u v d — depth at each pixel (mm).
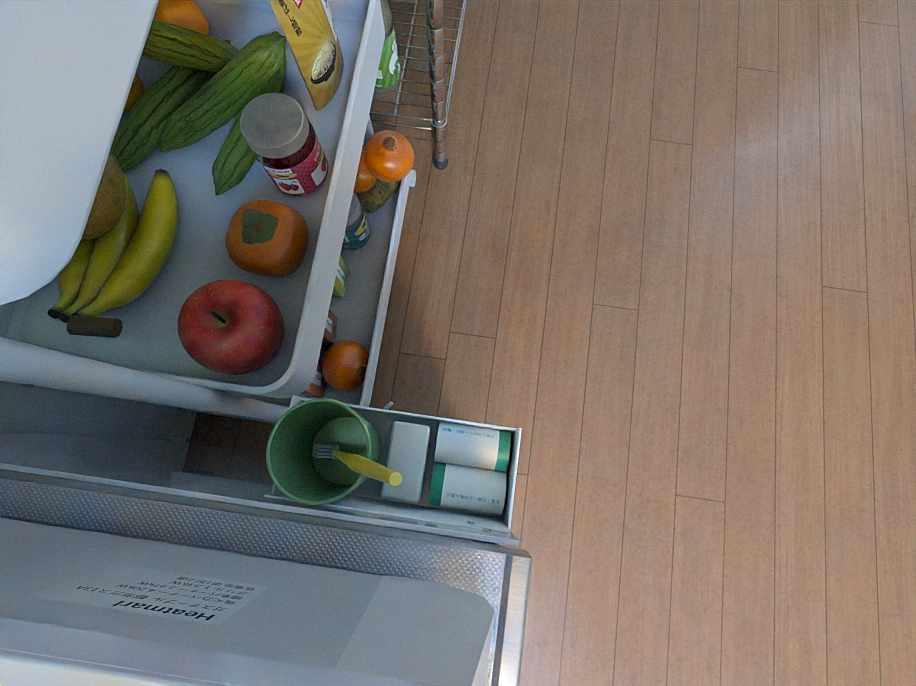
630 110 1076
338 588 237
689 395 947
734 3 1138
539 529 893
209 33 567
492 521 385
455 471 396
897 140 1068
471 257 1001
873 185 1044
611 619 863
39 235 162
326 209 449
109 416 708
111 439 650
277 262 464
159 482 347
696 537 893
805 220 1026
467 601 246
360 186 817
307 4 452
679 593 873
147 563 233
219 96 480
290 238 465
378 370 951
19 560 212
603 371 955
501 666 283
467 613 228
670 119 1073
